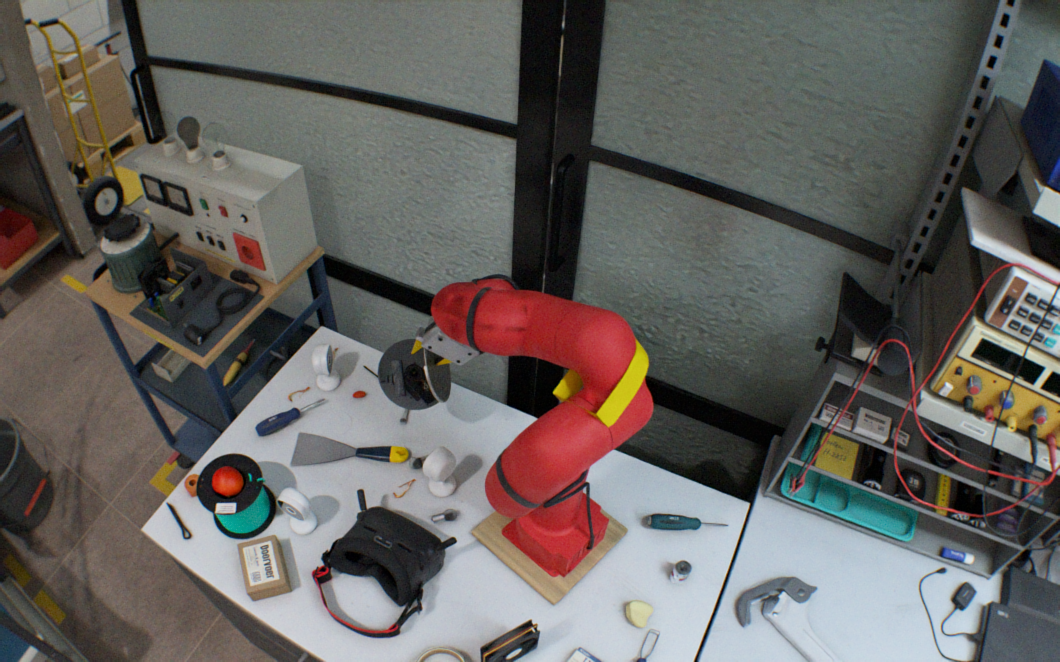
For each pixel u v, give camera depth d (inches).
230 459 44.24
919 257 35.56
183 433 77.03
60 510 72.67
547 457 28.49
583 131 44.65
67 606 63.62
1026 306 23.05
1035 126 21.66
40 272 105.57
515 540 44.61
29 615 55.77
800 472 40.35
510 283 36.51
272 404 52.46
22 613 45.42
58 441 80.19
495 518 45.95
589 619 41.43
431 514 46.50
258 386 67.12
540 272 56.13
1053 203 19.33
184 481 45.88
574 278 54.67
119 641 61.95
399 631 39.75
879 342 36.15
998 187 24.37
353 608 41.13
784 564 44.17
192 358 51.66
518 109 45.77
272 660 63.43
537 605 42.05
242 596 40.88
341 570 41.99
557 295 56.43
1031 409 26.00
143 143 138.04
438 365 44.10
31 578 65.12
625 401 29.65
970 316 26.09
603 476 49.27
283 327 73.14
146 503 75.25
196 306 55.58
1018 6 22.97
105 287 57.17
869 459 43.66
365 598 41.71
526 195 50.79
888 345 29.48
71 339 94.02
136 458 79.77
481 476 48.90
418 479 48.46
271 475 47.84
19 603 56.47
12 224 104.83
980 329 25.16
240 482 42.43
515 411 53.17
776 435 52.24
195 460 74.46
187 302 54.33
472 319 32.19
